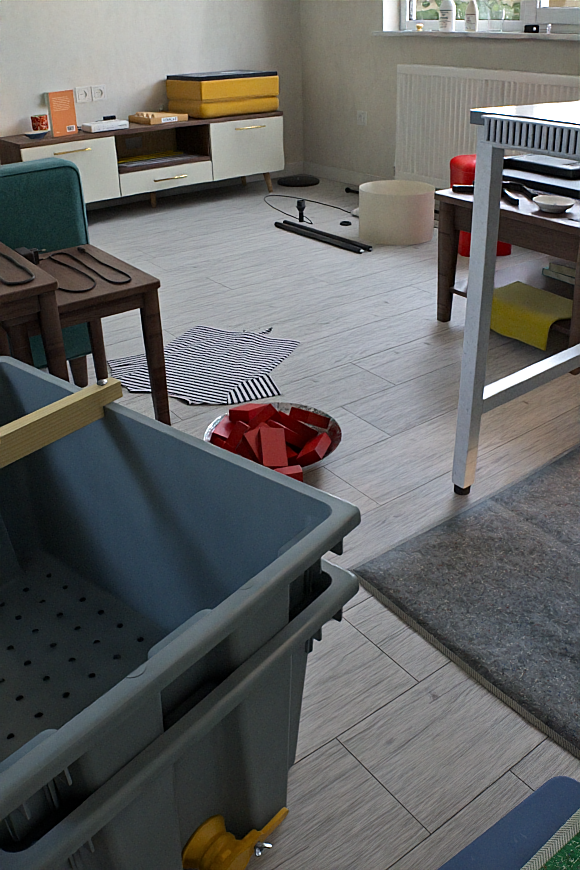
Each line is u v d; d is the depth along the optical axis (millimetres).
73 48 3644
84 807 560
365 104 4154
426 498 1540
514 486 1562
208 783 787
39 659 1032
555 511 1478
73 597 1150
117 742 580
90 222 3768
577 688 1076
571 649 1147
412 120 3733
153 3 3799
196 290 2744
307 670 1136
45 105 3672
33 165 1710
